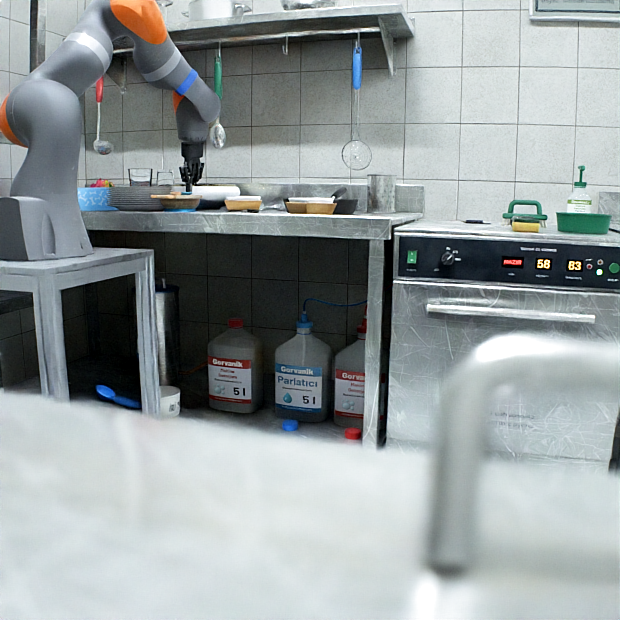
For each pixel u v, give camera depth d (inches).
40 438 6.75
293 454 6.58
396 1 79.86
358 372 70.63
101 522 5.04
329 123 85.90
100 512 5.20
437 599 4.11
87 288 99.99
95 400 79.64
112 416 7.54
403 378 61.30
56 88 53.13
